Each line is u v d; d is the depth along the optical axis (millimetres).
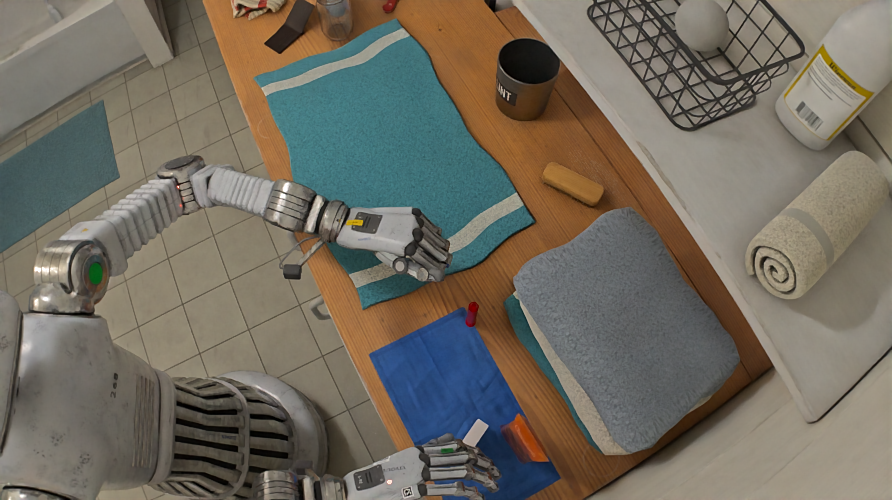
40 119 2212
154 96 2256
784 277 483
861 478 301
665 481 668
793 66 653
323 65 1184
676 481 634
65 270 639
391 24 1233
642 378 767
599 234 863
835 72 495
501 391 931
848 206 483
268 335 1865
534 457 731
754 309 520
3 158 2133
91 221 736
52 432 539
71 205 2034
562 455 892
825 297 526
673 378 770
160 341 1840
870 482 287
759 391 828
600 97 618
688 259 1033
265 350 1844
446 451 731
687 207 562
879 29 429
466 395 928
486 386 934
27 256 1946
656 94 618
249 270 1953
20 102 2037
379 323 973
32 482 518
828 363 498
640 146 591
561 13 664
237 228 2015
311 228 804
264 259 1971
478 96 1164
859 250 549
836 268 539
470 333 969
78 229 716
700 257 1035
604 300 815
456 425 908
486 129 1132
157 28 2139
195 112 2219
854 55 462
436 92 1157
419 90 1161
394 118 1132
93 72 2179
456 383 935
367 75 1175
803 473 383
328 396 1792
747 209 564
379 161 1092
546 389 935
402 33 1221
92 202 2048
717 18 584
